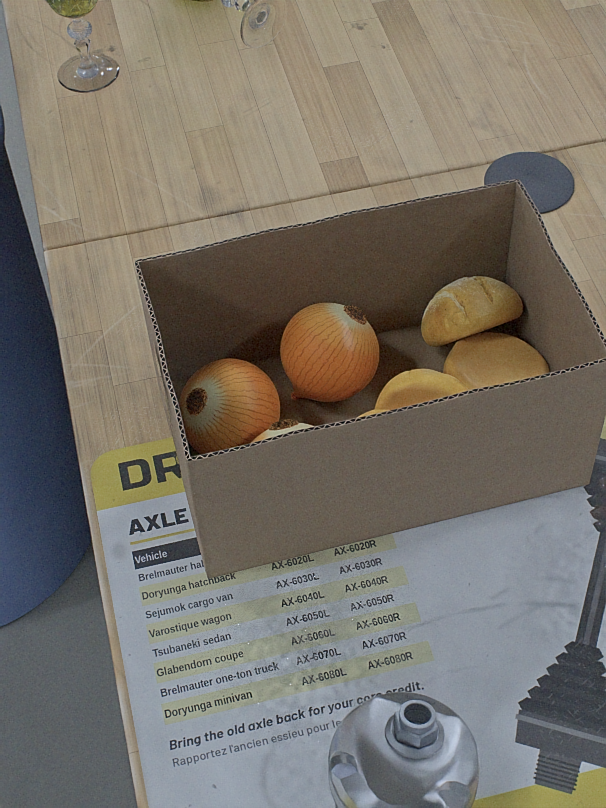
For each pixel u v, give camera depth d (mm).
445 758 863
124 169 1332
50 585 1932
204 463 912
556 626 997
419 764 858
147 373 1167
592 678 970
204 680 981
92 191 1314
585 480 1066
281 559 1038
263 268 1070
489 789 921
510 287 1114
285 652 992
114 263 1252
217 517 968
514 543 1043
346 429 926
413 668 980
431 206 1065
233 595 1024
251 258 1058
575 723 949
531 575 1025
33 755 1797
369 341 1082
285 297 1104
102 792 1761
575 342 1019
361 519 1022
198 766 940
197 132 1363
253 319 1115
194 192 1307
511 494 1052
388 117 1366
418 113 1368
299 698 969
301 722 957
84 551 1986
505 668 977
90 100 1401
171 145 1352
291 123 1366
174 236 1271
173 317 1087
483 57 1421
